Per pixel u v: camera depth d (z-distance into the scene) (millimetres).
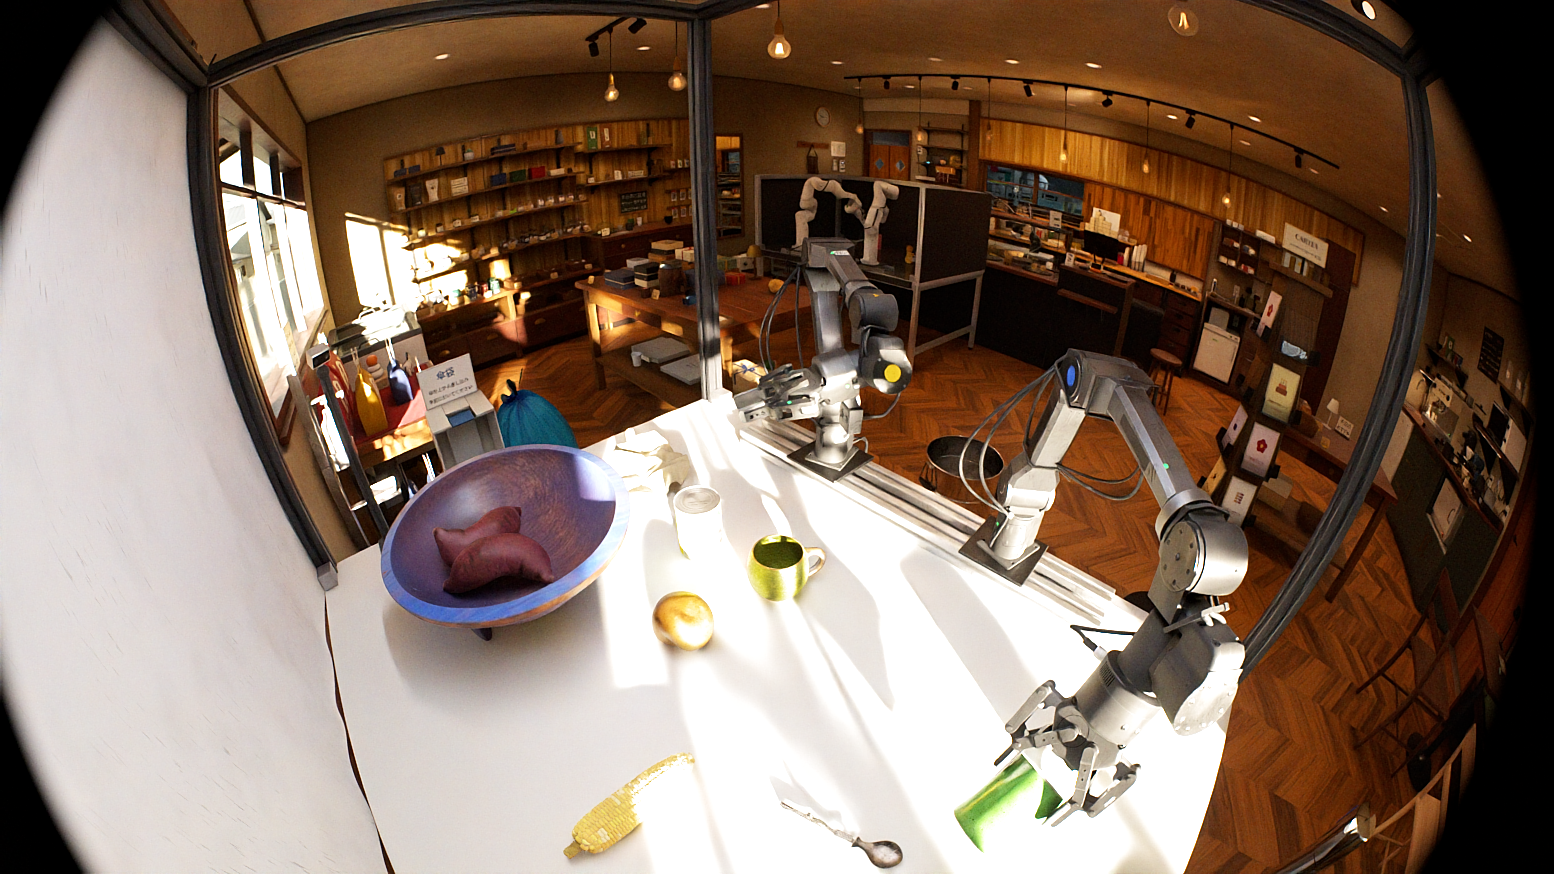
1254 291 3138
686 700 630
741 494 1017
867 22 2377
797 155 5623
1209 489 1224
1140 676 282
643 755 556
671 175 4479
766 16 2374
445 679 622
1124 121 3499
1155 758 455
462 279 3761
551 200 3840
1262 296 3075
